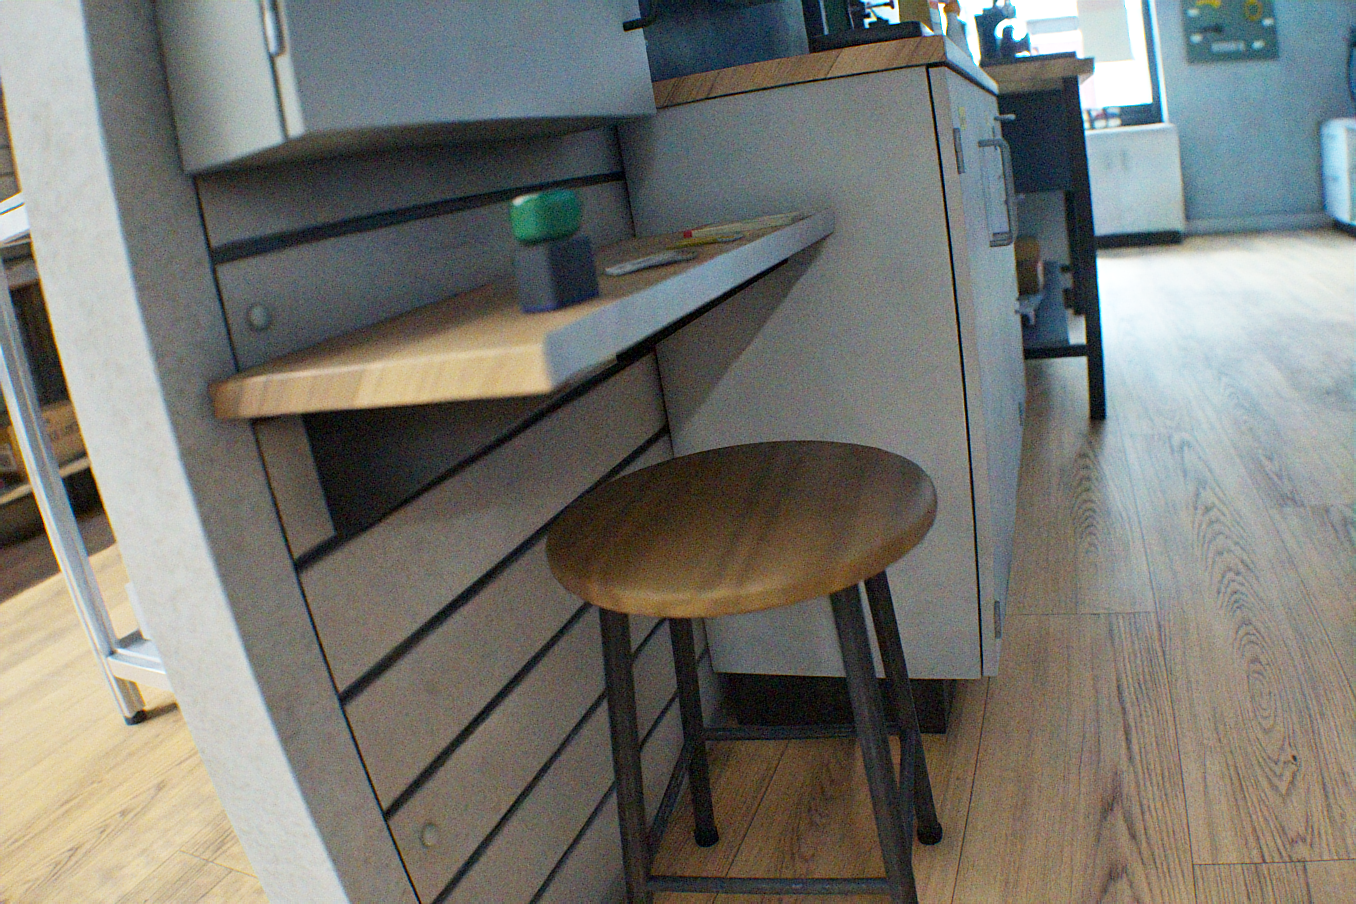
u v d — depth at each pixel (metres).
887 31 0.915
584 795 0.881
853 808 1.024
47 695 1.559
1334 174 4.279
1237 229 4.807
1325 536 1.394
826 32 1.504
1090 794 0.960
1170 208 4.581
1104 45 4.850
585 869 0.871
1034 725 1.106
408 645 0.674
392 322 0.615
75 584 1.336
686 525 0.699
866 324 0.990
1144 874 0.824
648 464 1.060
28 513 2.755
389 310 0.659
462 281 0.745
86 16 0.413
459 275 0.741
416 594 0.672
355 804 0.589
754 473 0.787
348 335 0.591
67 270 0.472
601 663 0.932
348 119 0.475
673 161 1.004
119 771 1.278
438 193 0.716
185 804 1.182
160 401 0.473
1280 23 4.361
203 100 0.461
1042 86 2.363
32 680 1.631
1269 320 2.827
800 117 0.942
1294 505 1.528
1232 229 4.817
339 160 0.610
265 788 0.559
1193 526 1.538
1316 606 1.205
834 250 0.976
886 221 0.948
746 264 0.673
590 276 0.539
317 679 0.570
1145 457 1.888
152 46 0.457
